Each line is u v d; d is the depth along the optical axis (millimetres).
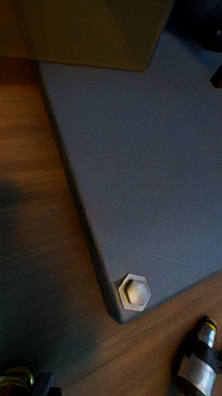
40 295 112
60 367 101
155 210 128
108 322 117
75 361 104
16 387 81
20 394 79
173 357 119
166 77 210
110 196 122
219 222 140
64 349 105
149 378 110
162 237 120
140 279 103
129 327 119
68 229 134
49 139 163
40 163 151
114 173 131
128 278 101
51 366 100
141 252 112
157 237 119
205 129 188
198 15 250
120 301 97
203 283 147
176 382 113
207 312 138
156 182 139
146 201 129
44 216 133
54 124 143
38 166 149
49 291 115
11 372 88
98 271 113
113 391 103
